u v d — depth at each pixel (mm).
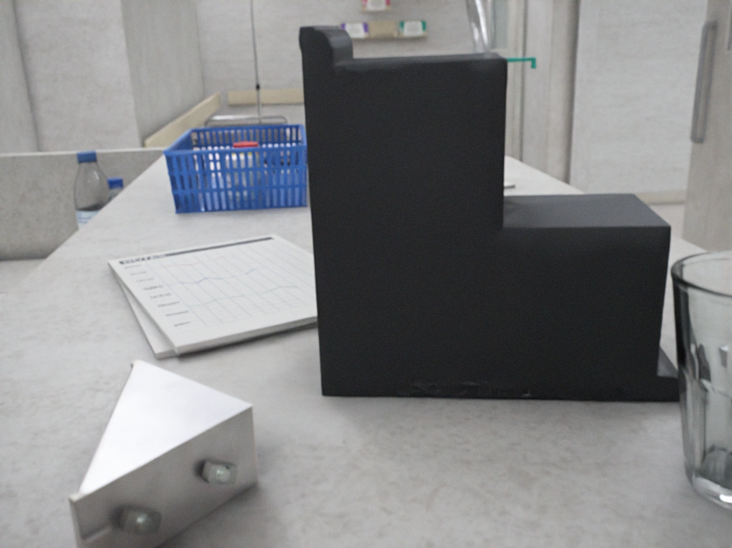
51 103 2779
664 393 447
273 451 410
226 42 6264
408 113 407
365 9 6226
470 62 395
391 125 410
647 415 436
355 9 6297
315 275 445
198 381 500
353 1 6276
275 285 659
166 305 617
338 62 420
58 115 2795
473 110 403
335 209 429
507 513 350
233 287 658
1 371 527
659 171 5544
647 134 5446
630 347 440
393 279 440
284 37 6303
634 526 338
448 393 462
